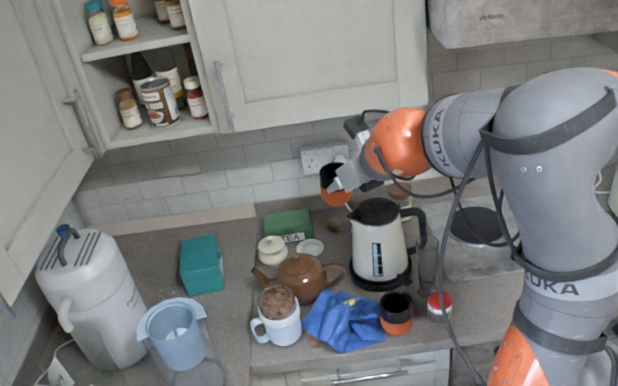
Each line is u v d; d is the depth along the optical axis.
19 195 0.861
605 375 0.640
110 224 1.718
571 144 0.521
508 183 0.580
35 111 0.950
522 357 0.651
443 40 0.962
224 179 1.629
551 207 0.551
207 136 1.538
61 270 1.079
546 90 0.535
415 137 0.876
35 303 1.328
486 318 1.231
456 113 0.724
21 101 0.903
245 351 1.253
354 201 1.699
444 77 1.468
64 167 1.029
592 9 0.914
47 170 0.971
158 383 1.198
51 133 1.004
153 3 1.290
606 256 0.573
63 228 1.341
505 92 0.692
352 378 1.267
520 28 0.932
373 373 1.323
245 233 1.657
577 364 0.616
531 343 0.642
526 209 0.576
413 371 1.330
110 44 1.119
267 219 1.596
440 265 0.664
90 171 1.584
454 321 1.240
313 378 1.328
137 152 1.555
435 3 0.972
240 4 1.026
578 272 0.577
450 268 1.386
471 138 0.702
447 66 1.449
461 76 1.469
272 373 1.298
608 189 1.578
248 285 1.452
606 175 1.642
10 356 1.176
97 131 1.178
